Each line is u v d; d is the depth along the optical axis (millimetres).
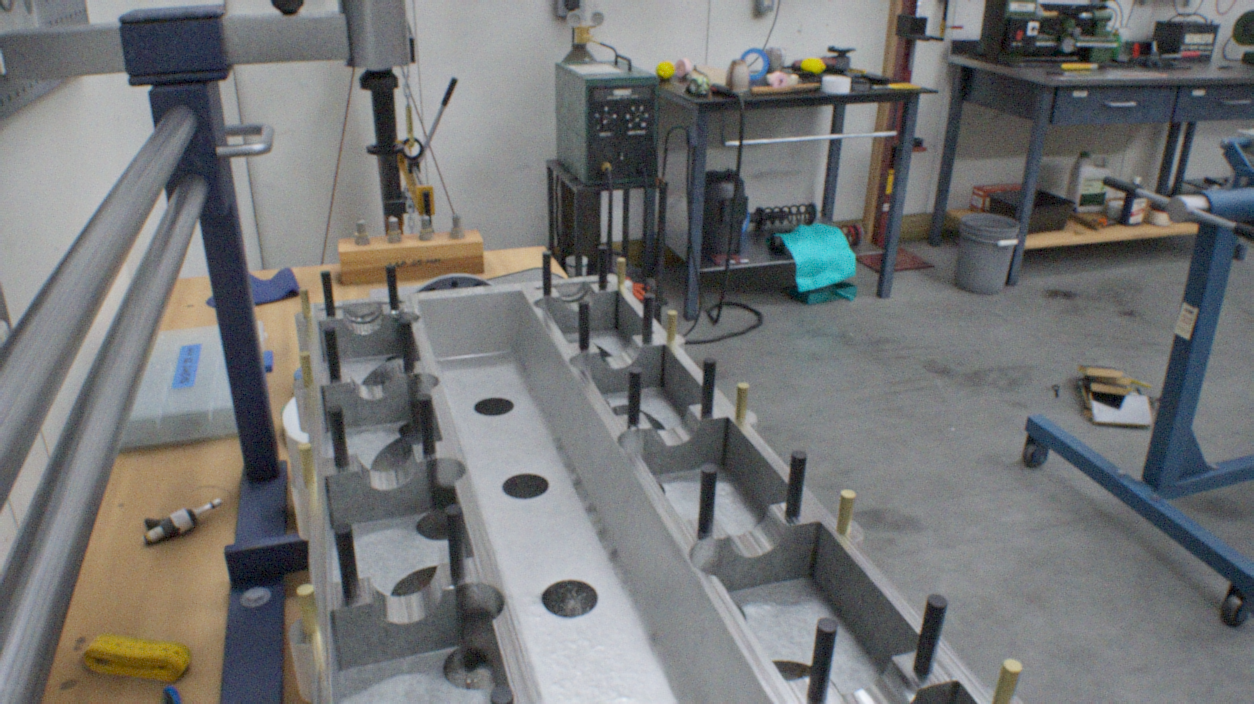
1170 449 2209
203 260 2119
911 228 4521
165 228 545
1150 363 3278
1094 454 2419
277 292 1373
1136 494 2249
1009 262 3867
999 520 2402
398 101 3582
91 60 633
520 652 326
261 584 759
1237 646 1951
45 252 962
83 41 626
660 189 3232
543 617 414
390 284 610
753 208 4222
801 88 3348
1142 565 2219
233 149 665
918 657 316
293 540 760
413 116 3621
